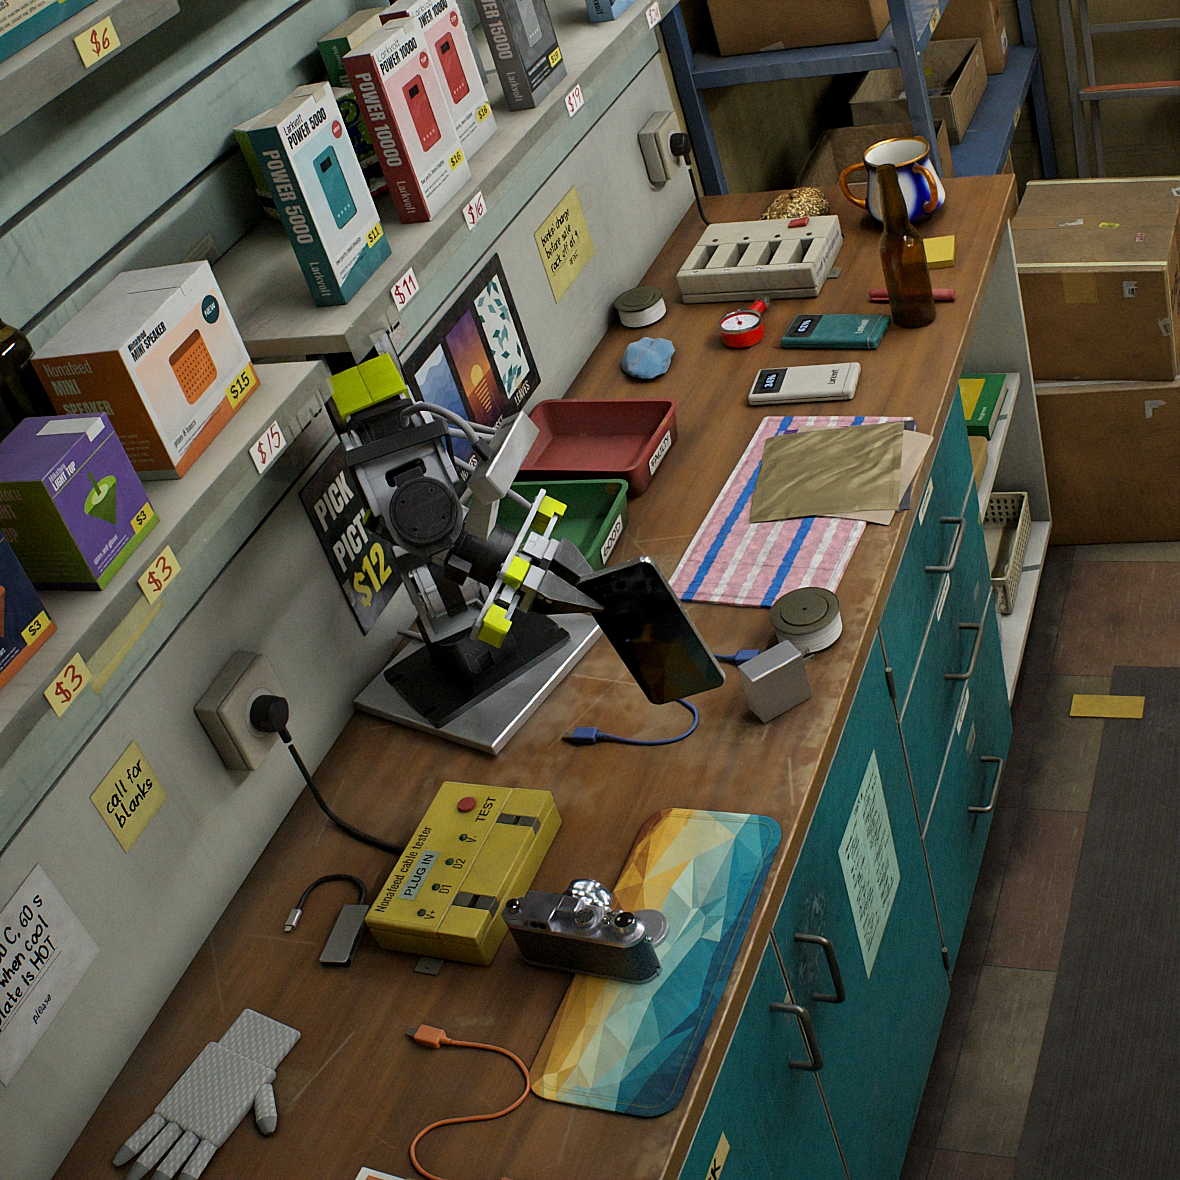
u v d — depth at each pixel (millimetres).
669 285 2354
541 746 1576
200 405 1152
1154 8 3268
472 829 1437
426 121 1401
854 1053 1585
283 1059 1316
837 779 1511
